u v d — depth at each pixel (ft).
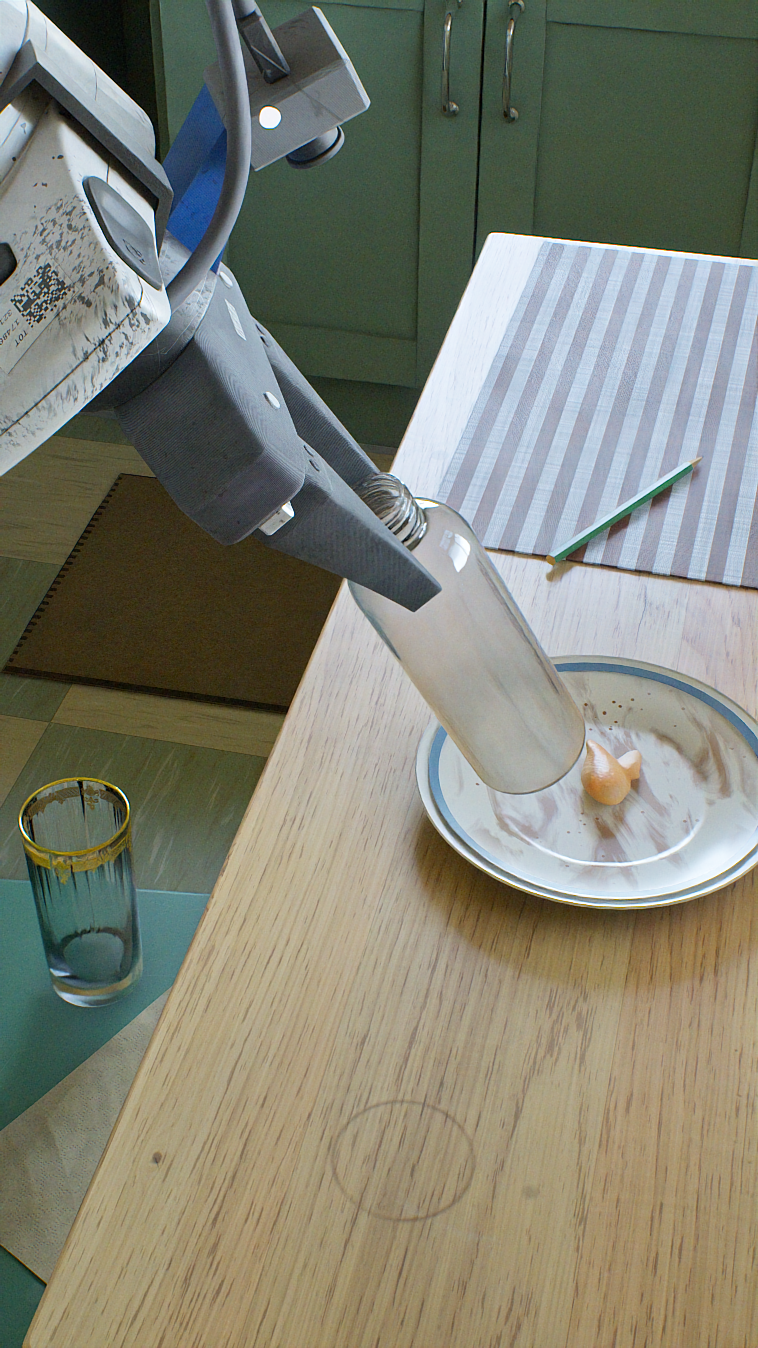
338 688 3.216
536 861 2.825
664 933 2.759
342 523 1.695
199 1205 2.379
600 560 3.514
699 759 3.036
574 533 3.586
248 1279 2.294
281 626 7.254
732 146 6.846
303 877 2.850
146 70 9.033
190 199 1.533
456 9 6.685
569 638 3.332
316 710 3.169
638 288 4.407
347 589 3.448
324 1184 2.405
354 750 3.086
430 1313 2.258
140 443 1.581
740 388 4.032
